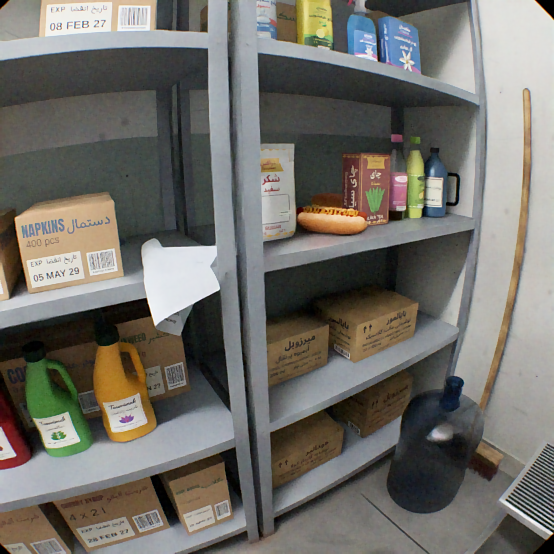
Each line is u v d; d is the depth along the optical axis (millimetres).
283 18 766
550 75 718
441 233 944
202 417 814
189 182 928
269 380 923
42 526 631
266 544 910
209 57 505
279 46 561
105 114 773
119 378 684
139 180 868
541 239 888
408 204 1003
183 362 879
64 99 707
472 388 1196
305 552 876
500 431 1087
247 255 641
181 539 813
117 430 702
